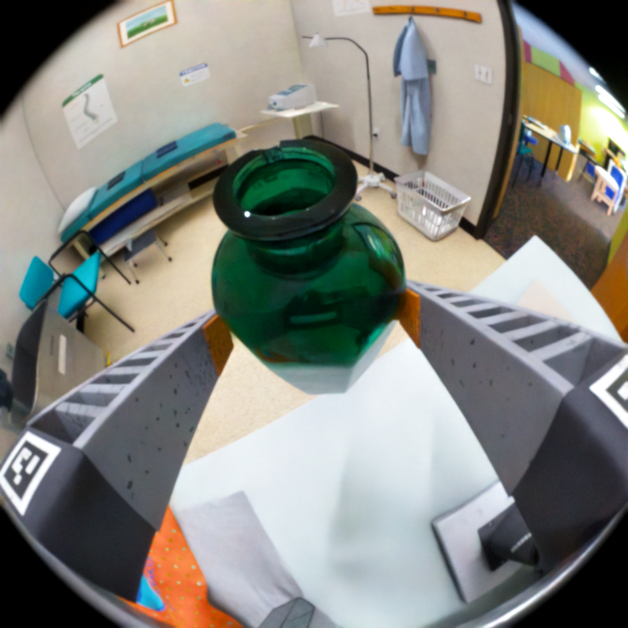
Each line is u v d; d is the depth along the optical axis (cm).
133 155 185.5
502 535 13.0
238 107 209.7
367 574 16.4
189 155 166.5
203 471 24.6
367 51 125.9
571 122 143.6
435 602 11.8
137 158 190.7
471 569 12.9
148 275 182.6
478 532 15.5
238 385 126.4
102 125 137.6
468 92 93.7
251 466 24.8
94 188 167.9
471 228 162.4
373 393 28.0
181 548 18.3
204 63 149.7
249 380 127.3
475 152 121.8
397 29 88.7
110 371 5.1
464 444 23.1
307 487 23.1
